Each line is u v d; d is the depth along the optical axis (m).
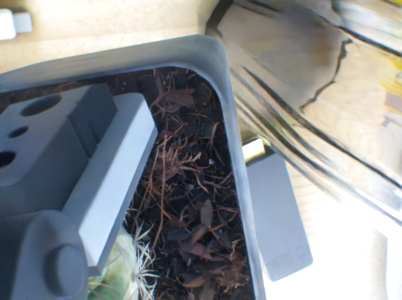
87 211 0.061
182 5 0.256
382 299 1.584
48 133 0.067
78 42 0.249
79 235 0.056
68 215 0.062
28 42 0.243
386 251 1.500
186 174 0.103
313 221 0.340
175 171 0.101
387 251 1.471
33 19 0.239
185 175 0.103
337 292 1.514
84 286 0.055
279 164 0.297
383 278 1.545
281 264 0.330
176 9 0.256
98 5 0.245
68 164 0.067
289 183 0.304
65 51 0.249
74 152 0.069
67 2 0.240
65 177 0.066
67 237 0.054
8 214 0.054
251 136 0.299
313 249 0.350
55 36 0.245
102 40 0.252
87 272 0.056
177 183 0.102
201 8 0.259
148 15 0.253
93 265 0.061
